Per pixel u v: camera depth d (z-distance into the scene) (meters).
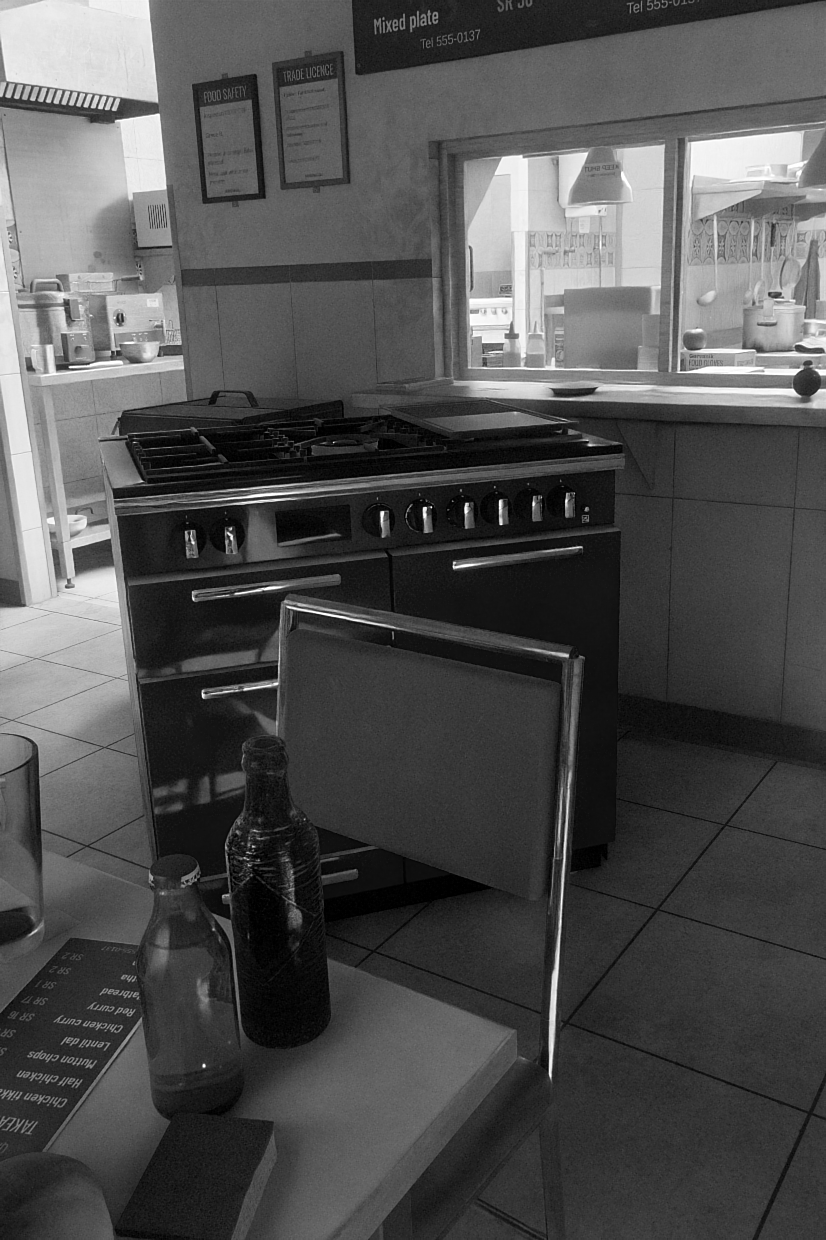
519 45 2.675
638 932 2.108
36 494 4.378
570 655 1.032
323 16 2.975
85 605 4.390
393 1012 0.728
